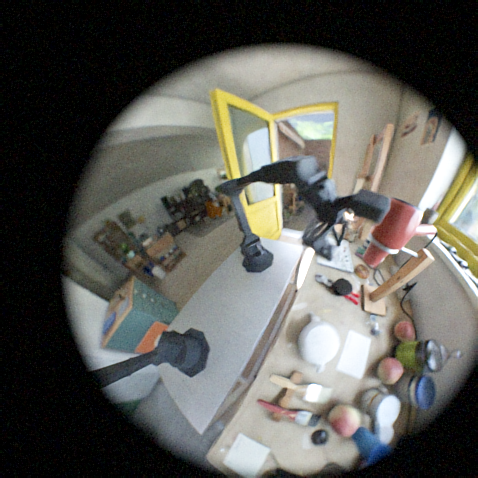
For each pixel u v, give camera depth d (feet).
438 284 0.502
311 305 1.188
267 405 0.411
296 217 9.198
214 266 5.213
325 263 1.631
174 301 3.583
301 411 0.379
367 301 1.053
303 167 0.342
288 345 0.884
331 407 0.381
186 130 1.338
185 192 9.220
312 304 1.196
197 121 1.259
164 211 8.153
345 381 0.536
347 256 1.700
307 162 0.337
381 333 0.773
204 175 10.984
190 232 9.769
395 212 0.364
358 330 0.877
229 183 0.774
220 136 1.419
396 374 0.323
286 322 1.066
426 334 0.452
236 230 8.157
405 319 0.772
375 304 0.999
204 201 13.149
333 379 0.578
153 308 1.747
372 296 1.026
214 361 0.789
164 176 5.698
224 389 0.574
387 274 1.351
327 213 0.488
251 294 1.468
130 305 0.954
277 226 6.131
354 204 0.320
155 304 1.979
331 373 0.625
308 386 0.539
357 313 1.022
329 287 1.340
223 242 6.962
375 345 0.704
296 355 0.803
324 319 1.045
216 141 4.227
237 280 1.664
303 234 0.584
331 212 0.463
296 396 0.509
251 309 1.301
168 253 5.138
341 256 1.725
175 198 8.830
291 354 0.815
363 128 1.262
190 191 9.954
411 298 0.922
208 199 12.782
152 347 1.256
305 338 0.739
